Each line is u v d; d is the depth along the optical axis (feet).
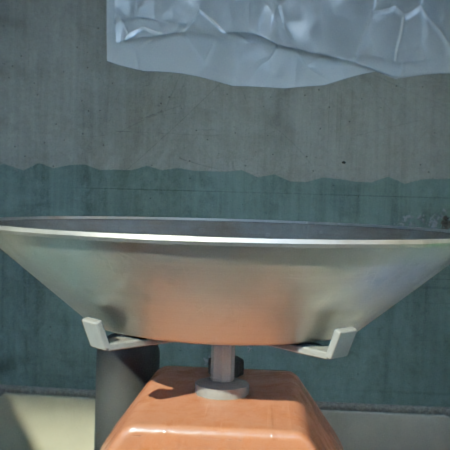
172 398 1.435
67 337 4.173
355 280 1.184
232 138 4.055
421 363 4.008
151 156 4.097
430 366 4.004
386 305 1.321
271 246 1.085
